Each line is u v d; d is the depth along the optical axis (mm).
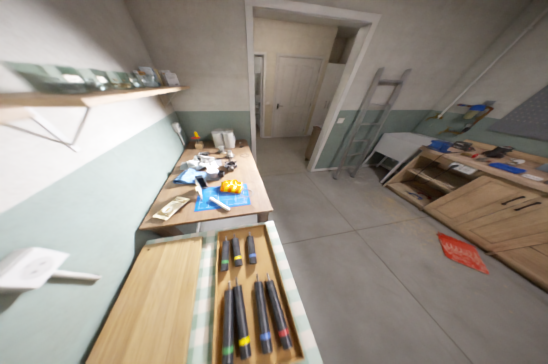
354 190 2064
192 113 1375
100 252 476
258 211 742
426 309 974
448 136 1815
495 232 1232
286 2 946
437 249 1340
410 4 1081
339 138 2005
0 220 293
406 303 998
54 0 461
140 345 395
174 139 1217
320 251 1294
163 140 1024
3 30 340
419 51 1344
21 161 334
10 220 305
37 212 347
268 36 2375
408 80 1544
